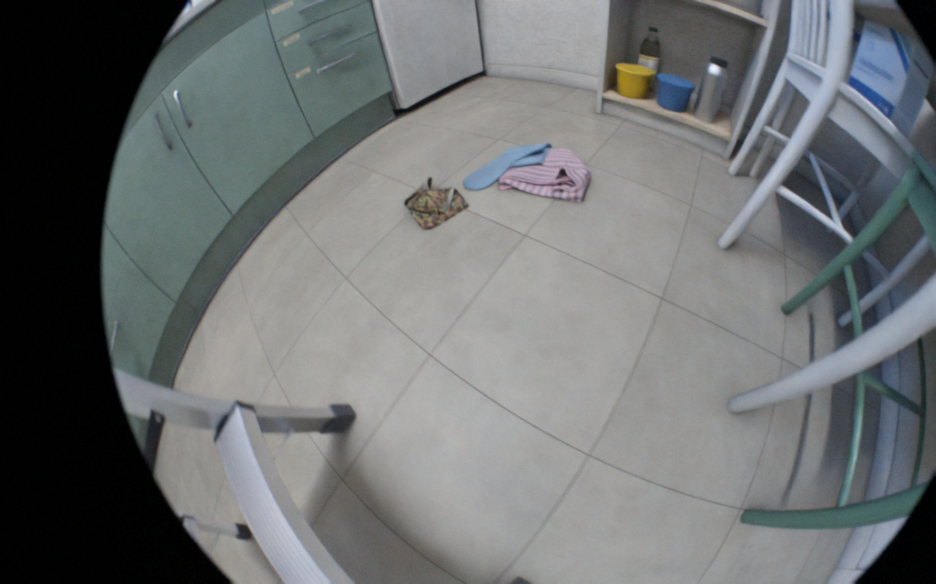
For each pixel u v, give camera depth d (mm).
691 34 663
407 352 430
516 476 319
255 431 147
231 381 340
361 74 714
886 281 253
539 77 1154
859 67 160
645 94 807
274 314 462
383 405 373
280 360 397
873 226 197
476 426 363
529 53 1073
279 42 353
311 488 257
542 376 409
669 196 642
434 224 593
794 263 515
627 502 287
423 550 232
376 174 747
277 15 275
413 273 525
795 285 478
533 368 417
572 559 236
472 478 315
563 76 1092
